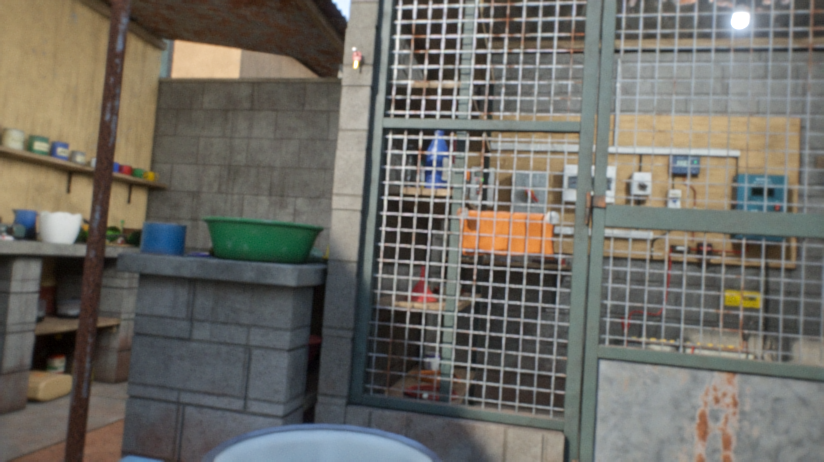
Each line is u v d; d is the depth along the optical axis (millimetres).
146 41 4176
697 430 1564
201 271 1658
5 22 3074
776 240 3169
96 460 2199
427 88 1887
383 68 1817
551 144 3544
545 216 1694
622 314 3426
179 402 1695
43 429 2484
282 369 1628
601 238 1640
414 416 1688
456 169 1764
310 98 4064
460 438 1654
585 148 1667
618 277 3445
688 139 3401
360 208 1769
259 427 1629
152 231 1720
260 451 190
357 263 1767
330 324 1762
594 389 1615
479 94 3691
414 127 1782
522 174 3479
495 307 3591
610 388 1619
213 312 1688
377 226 1817
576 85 3579
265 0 3102
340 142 1802
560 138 3559
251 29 3674
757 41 3264
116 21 1626
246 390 1652
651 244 3402
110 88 1616
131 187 4097
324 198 3987
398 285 2345
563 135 3557
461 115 1845
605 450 1610
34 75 3269
